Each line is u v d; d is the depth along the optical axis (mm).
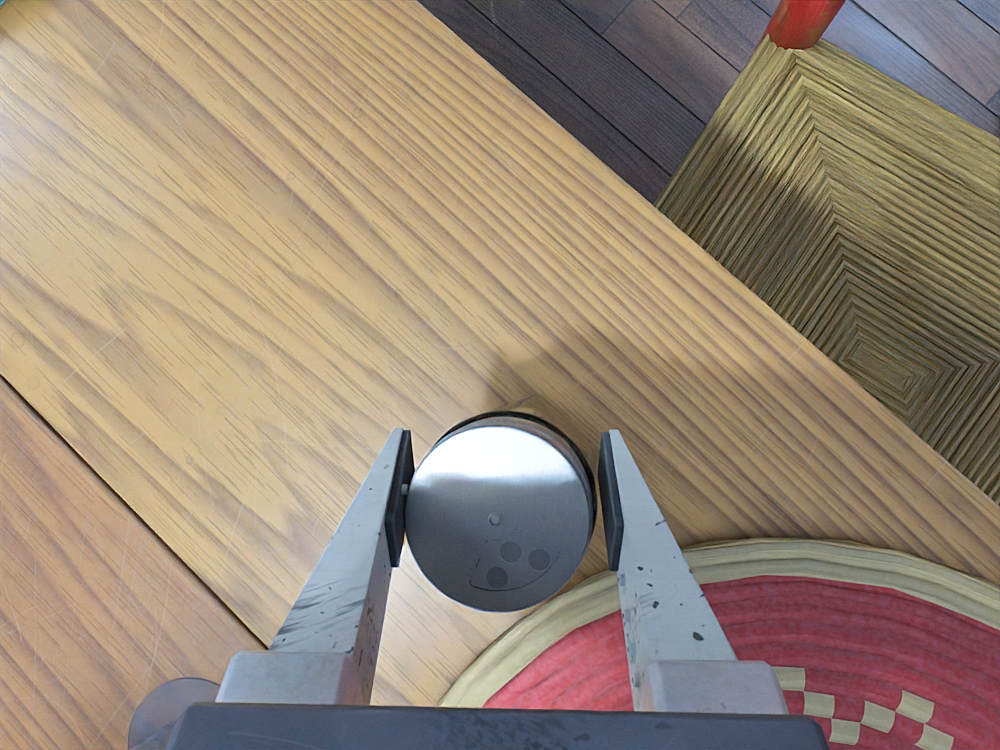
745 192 526
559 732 98
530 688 242
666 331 243
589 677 239
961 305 506
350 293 257
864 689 228
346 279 257
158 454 265
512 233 250
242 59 263
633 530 152
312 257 259
